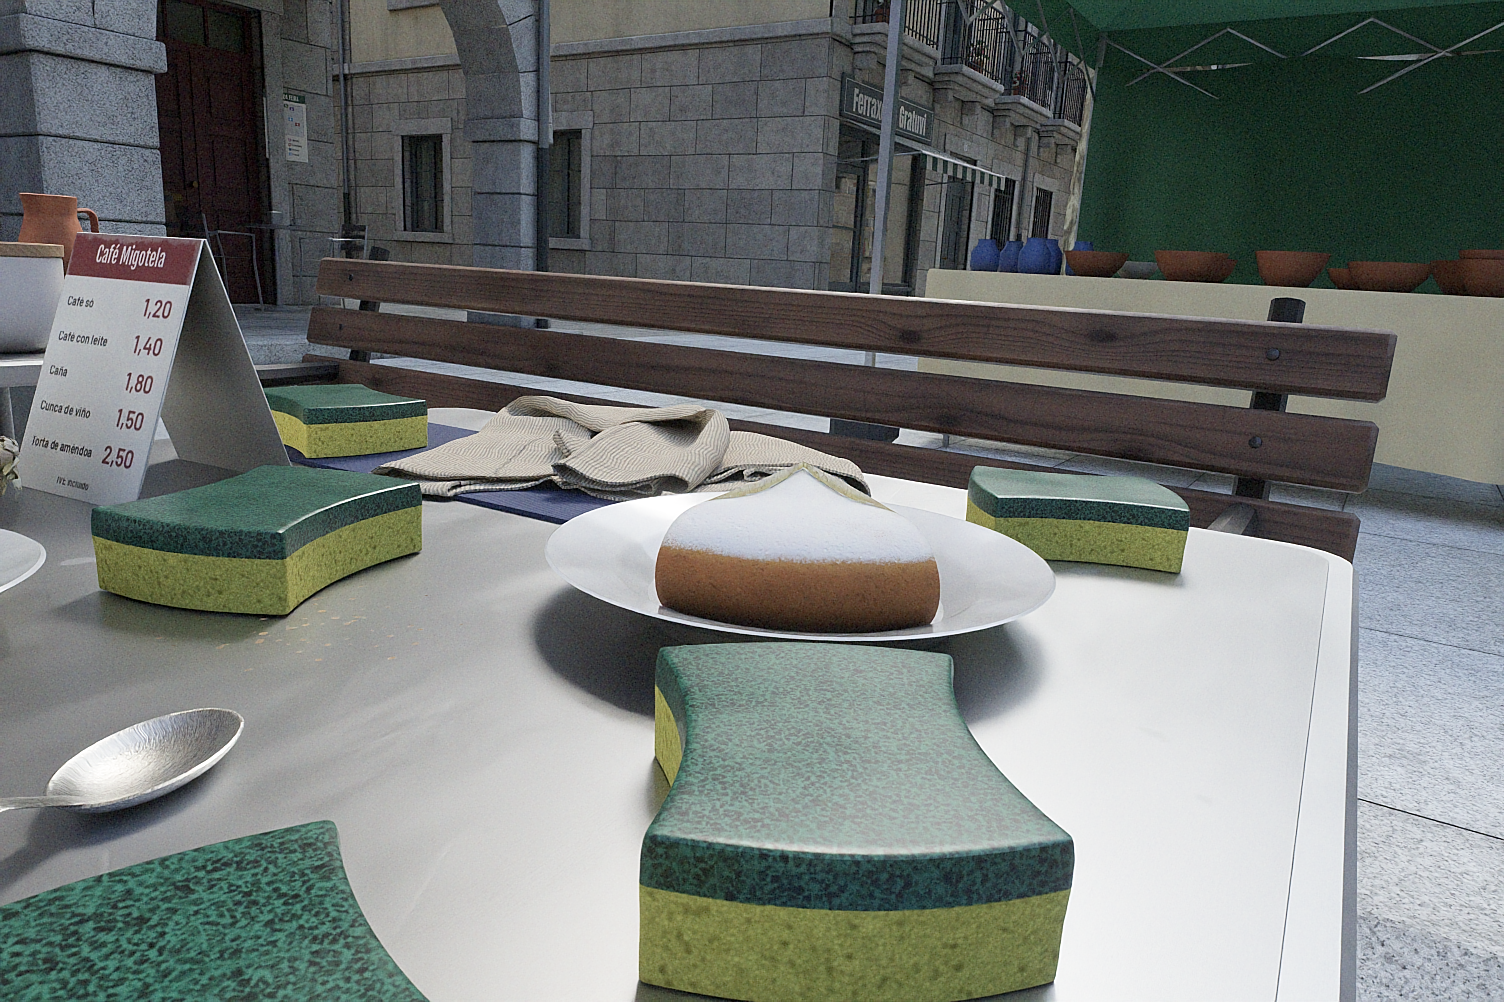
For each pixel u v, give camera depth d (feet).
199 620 0.991
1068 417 3.503
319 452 1.727
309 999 0.382
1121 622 1.138
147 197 18.787
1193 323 3.319
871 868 0.497
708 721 0.634
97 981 0.385
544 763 0.750
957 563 1.175
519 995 0.514
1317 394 3.129
